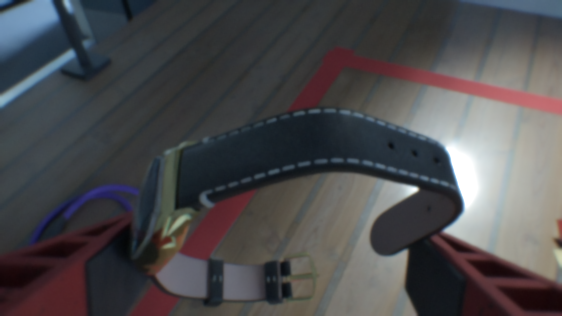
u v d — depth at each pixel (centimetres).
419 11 80.9
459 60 69.6
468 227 47.9
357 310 41.9
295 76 68.6
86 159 57.9
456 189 8.7
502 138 57.1
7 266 8.0
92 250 8.7
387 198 51.1
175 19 83.1
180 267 13.3
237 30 79.2
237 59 72.7
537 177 52.3
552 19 76.8
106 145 59.7
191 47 75.9
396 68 68.8
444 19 78.5
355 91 65.3
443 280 9.2
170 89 67.8
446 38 74.2
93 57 72.9
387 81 66.6
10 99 210.3
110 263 9.3
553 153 54.8
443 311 9.1
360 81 67.0
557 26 75.1
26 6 278.6
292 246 47.2
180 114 63.5
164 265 9.2
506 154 55.1
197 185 8.2
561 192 50.6
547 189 51.0
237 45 75.7
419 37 74.8
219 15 83.3
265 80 68.3
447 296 9.0
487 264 9.3
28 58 235.7
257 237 48.2
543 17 77.4
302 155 7.5
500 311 7.0
